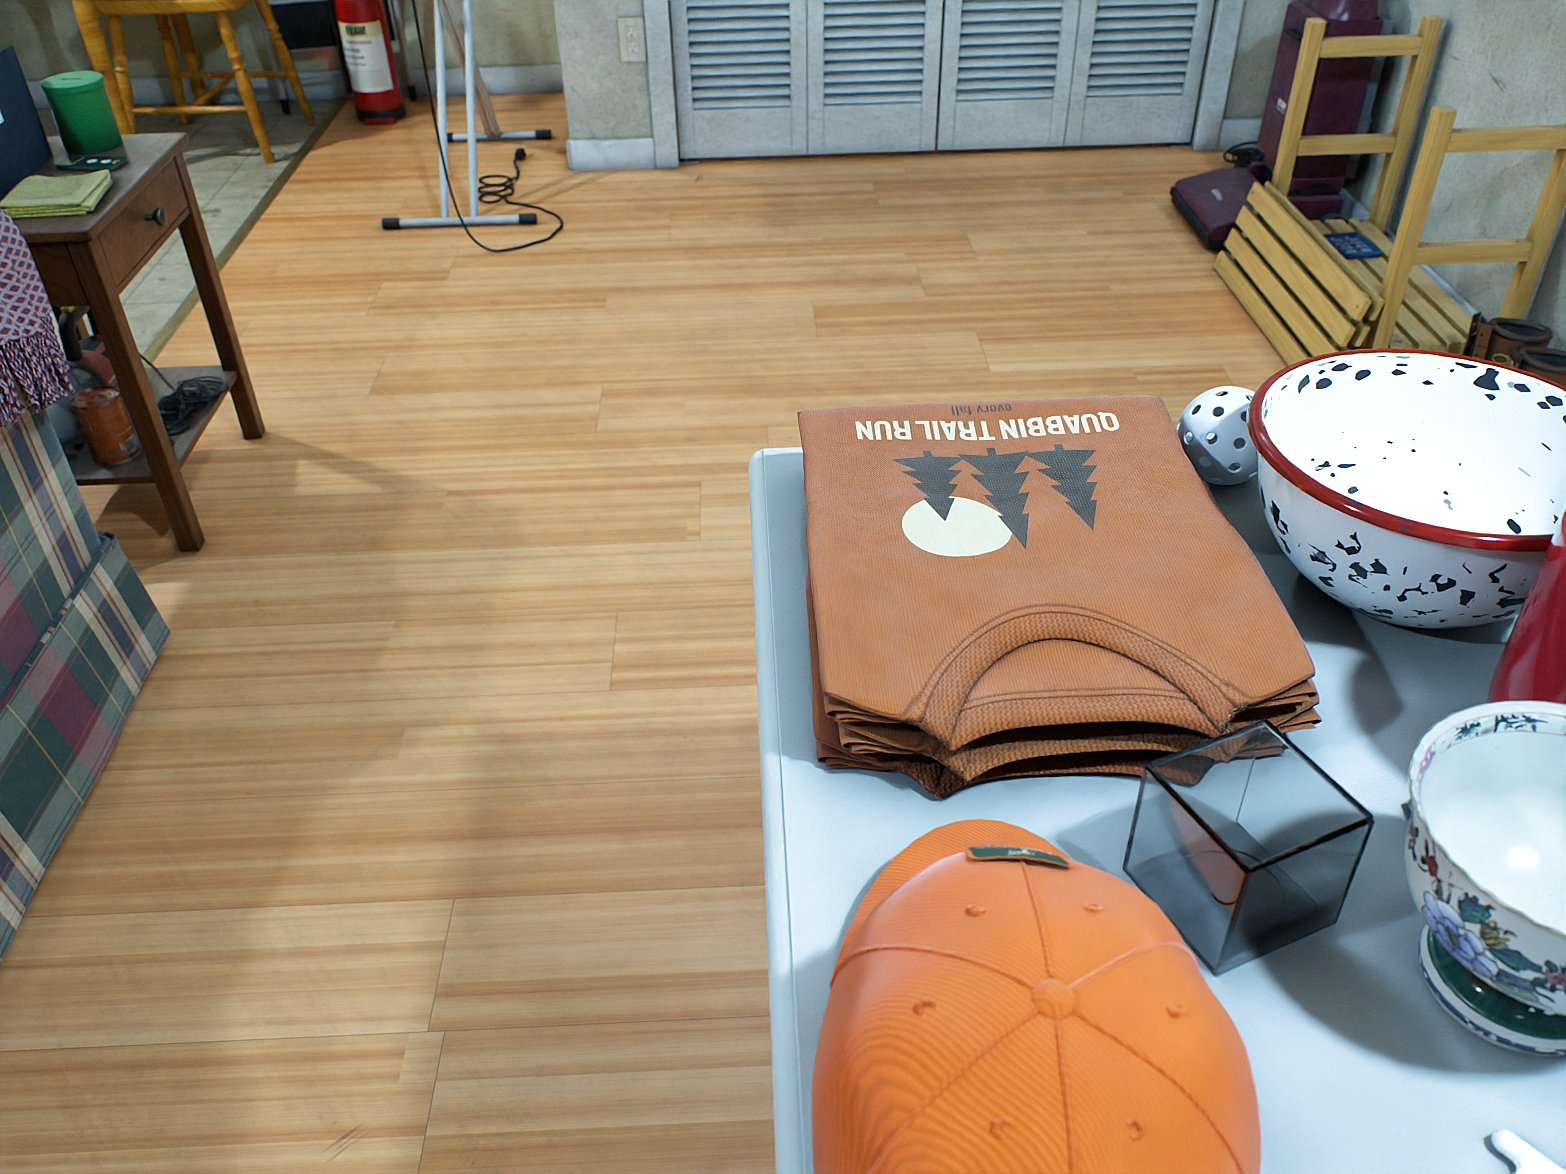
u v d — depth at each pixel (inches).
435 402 103.84
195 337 114.04
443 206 132.86
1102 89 144.71
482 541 88.18
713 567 85.30
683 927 62.08
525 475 94.81
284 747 72.48
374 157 150.98
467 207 137.74
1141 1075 18.07
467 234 131.76
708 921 62.34
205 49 165.78
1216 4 139.30
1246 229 116.58
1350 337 98.53
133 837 67.33
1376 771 29.23
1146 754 29.29
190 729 73.79
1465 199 107.08
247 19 163.82
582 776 70.24
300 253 128.64
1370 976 24.90
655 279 122.06
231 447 98.80
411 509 91.50
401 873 65.07
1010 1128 17.70
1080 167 143.95
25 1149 53.68
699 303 117.68
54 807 65.96
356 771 70.87
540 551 87.12
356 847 66.50
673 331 113.22
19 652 65.71
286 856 66.10
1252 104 145.04
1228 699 28.12
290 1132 54.06
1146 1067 18.15
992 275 121.36
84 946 61.85
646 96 141.82
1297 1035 23.92
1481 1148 22.12
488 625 80.86
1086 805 28.57
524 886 64.26
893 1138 18.33
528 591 83.59
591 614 81.55
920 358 108.32
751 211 135.32
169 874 65.30
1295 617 33.68
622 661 77.85
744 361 108.48
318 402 104.20
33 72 166.61
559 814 68.06
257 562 86.71
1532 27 97.21
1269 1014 24.28
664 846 66.16
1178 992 19.13
